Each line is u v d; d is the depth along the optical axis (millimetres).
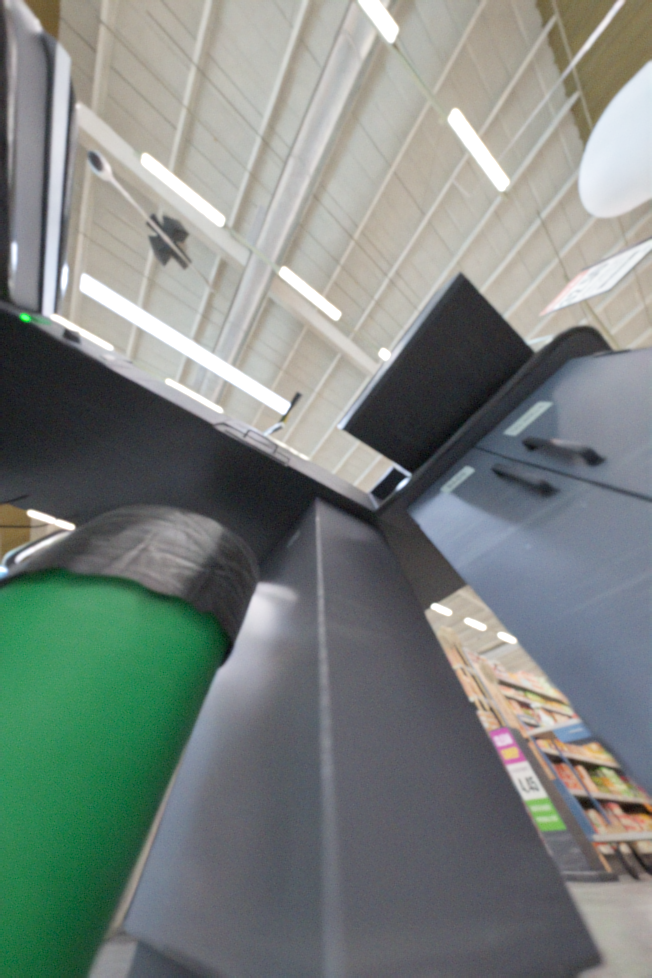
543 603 282
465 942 141
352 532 584
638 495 265
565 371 436
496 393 488
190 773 369
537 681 4309
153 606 266
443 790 205
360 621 327
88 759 172
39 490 649
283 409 2055
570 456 347
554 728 2332
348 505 688
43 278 506
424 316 459
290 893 147
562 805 1933
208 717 435
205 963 170
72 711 180
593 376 384
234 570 383
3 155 378
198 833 264
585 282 1390
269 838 182
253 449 592
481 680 3244
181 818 315
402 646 332
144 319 1705
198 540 360
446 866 165
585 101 3707
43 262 493
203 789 308
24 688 176
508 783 245
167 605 276
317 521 531
